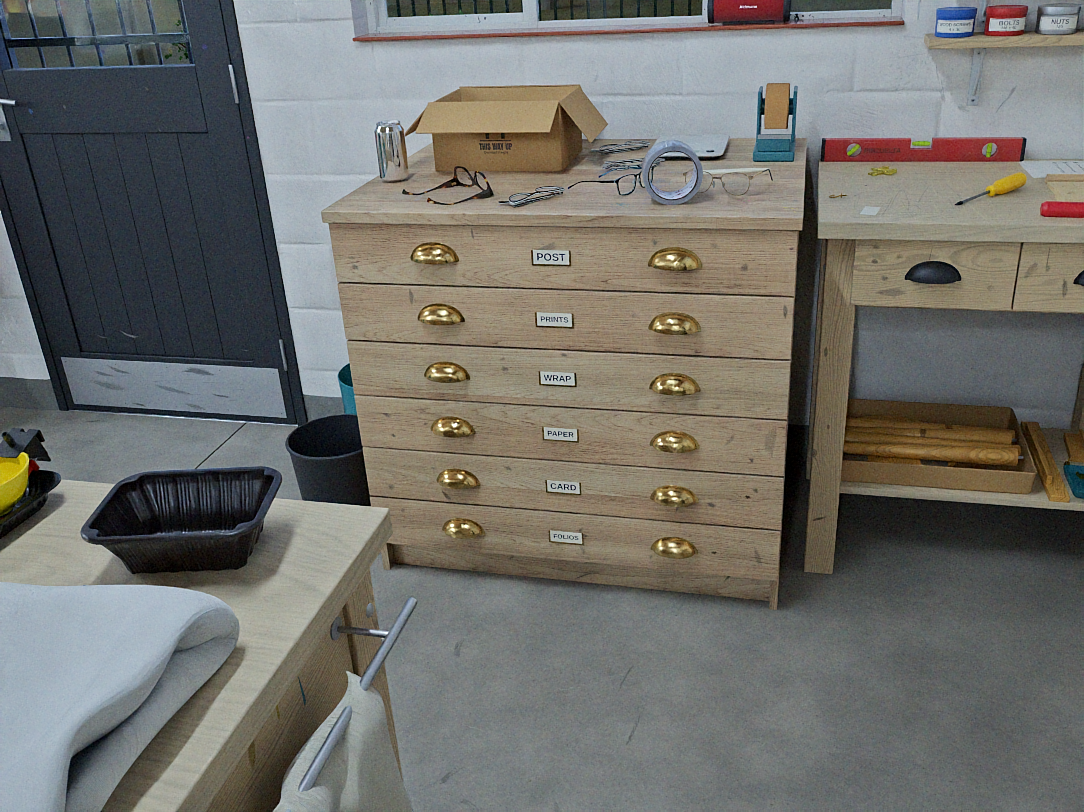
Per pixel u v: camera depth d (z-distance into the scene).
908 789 1.745
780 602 2.233
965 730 1.861
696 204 1.907
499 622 2.221
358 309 2.105
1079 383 2.517
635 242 1.898
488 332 2.056
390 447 2.241
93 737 0.769
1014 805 1.703
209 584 1.038
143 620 0.862
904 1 2.288
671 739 1.880
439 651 2.143
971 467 2.322
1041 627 2.111
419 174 2.264
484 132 2.118
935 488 2.255
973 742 1.834
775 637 2.127
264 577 1.044
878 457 2.343
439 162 2.274
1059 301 1.910
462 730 1.929
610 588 2.312
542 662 2.094
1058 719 1.874
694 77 2.414
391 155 2.171
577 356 2.032
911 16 2.251
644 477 2.119
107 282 3.099
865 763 1.803
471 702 1.997
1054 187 2.035
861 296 1.996
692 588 2.274
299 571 1.051
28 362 3.302
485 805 1.762
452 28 2.598
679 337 1.961
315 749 0.944
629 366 2.014
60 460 3.036
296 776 0.907
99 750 0.772
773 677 2.017
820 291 2.471
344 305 2.109
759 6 2.312
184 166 2.860
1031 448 2.367
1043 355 2.508
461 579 2.375
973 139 2.285
